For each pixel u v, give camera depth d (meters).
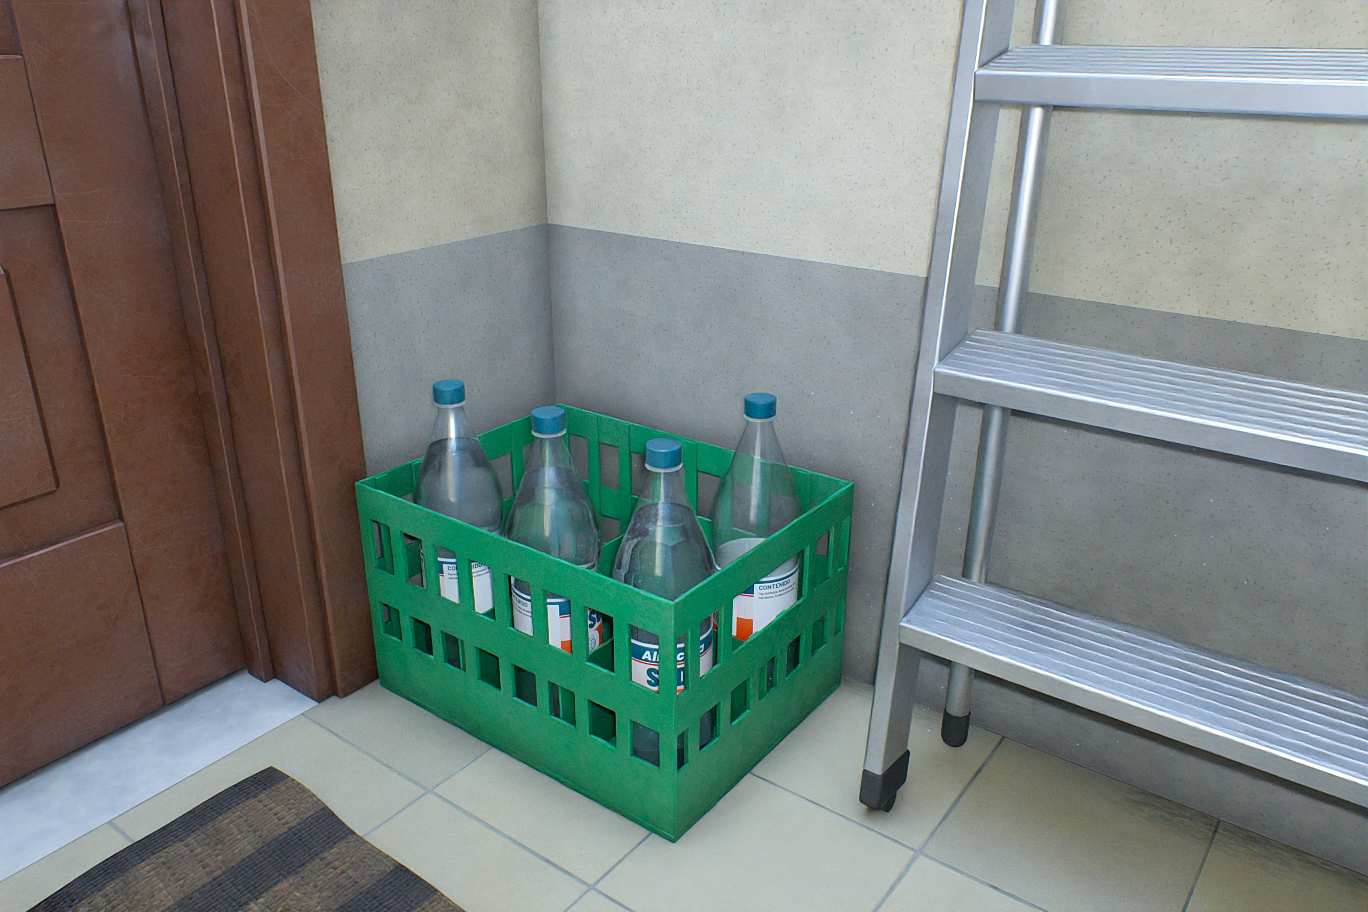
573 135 1.167
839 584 1.084
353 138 0.996
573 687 0.943
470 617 1.005
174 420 1.035
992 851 0.917
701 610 0.872
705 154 1.071
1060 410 0.765
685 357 1.166
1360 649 0.841
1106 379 0.764
